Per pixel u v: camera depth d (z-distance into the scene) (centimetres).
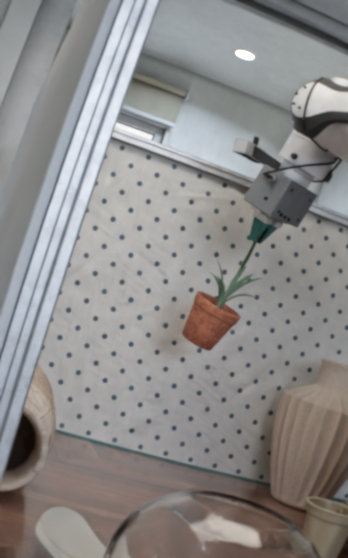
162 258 152.6
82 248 148.3
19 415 38.6
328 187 476.5
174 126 456.6
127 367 152.0
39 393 101.7
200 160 151.5
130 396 152.4
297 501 144.4
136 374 152.5
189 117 464.3
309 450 142.2
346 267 163.3
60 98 50.7
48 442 100.7
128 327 151.6
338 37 196.9
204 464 157.3
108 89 39.3
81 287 148.7
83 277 148.7
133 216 150.6
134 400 152.7
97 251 149.1
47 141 47.6
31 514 93.4
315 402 142.4
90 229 148.5
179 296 153.9
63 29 179.9
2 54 171.4
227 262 156.2
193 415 156.1
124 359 151.7
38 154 53.4
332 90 113.3
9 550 78.5
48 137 48.1
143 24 39.1
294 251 159.9
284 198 127.3
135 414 152.9
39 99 112.4
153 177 151.2
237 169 473.7
